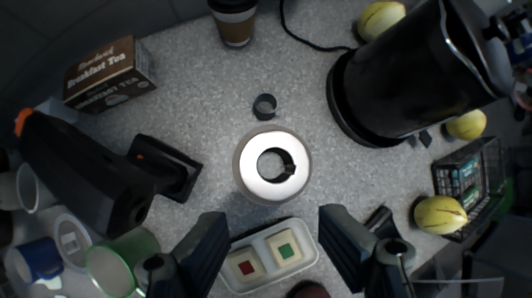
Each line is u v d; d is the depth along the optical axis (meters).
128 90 0.236
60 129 0.089
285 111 0.290
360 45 0.309
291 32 0.291
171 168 0.214
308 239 0.278
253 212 0.280
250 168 0.214
